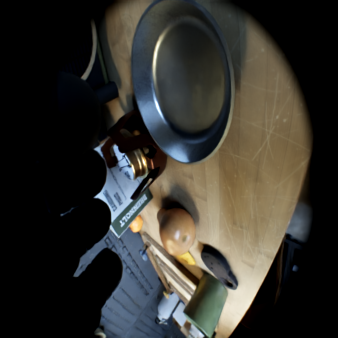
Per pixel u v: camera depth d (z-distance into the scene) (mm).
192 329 625
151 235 530
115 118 280
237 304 294
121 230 276
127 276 666
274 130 99
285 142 96
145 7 120
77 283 61
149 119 153
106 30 173
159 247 503
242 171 136
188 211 248
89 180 50
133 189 302
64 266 53
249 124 111
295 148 92
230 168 145
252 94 99
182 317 837
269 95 91
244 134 118
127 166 193
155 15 91
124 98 222
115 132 164
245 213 158
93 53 162
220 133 106
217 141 105
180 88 128
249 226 162
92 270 66
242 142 123
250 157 124
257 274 192
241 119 114
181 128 151
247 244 179
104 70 190
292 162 98
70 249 55
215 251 239
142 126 199
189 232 217
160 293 960
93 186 52
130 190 297
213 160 156
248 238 173
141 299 793
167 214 226
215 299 273
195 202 219
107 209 73
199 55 101
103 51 201
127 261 649
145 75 137
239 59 93
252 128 111
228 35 90
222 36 66
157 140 154
